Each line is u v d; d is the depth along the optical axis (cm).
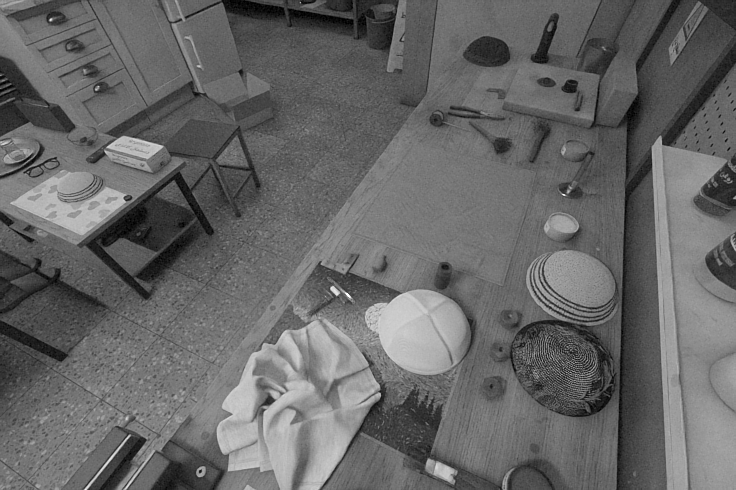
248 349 62.1
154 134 249.3
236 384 58.3
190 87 277.9
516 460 51.5
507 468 50.9
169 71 250.1
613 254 75.5
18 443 127.4
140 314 160.1
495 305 67.7
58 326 156.4
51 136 165.7
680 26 98.6
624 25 181.1
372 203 85.1
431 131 104.4
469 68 130.1
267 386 54.7
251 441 51.6
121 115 229.7
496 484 49.6
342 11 347.4
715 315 35.7
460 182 90.0
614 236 78.7
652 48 117.4
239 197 208.7
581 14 189.8
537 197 86.6
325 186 214.9
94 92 210.8
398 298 64.2
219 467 50.9
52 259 179.7
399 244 77.1
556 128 105.5
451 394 57.2
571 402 53.9
